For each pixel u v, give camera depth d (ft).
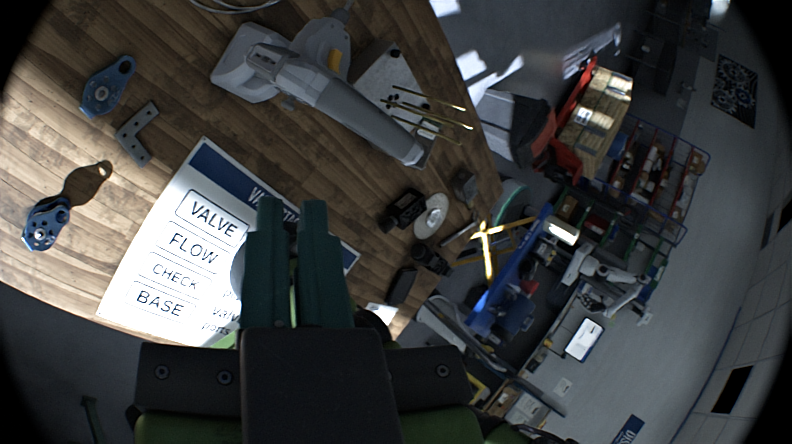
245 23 1.232
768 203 10.454
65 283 1.114
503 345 13.493
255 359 0.222
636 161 14.749
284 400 0.208
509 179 9.856
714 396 8.202
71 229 1.071
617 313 12.623
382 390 0.232
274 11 1.312
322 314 0.384
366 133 0.885
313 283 0.414
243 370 0.216
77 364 3.611
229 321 1.944
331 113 0.787
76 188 1.033
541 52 8.674
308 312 0.385
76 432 3.780
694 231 12.242
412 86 1.910
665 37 16.361
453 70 2.300
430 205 2.857
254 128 1.547
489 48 7.040
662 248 12.760
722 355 9.552
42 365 3.100
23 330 2.769
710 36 14.743
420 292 3.464
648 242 13.170
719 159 12.574
